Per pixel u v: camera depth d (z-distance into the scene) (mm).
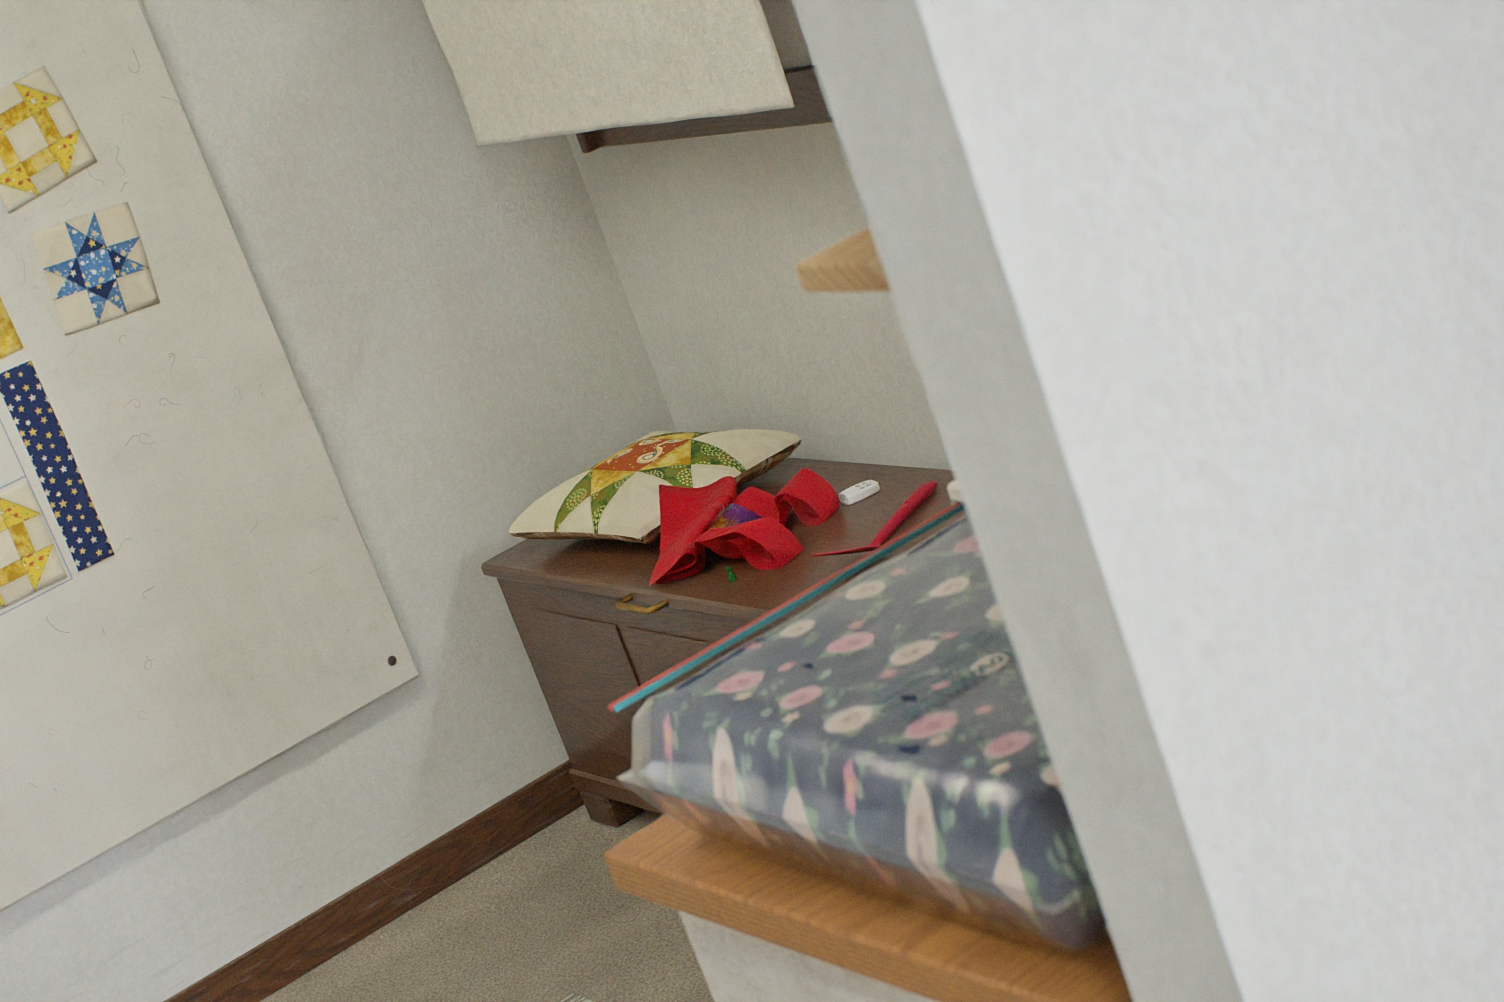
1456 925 1555
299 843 4420
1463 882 1555
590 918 4235
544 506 4345
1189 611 1427
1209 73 1402
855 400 4216
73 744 4175
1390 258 1482
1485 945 1569
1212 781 1446
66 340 4115
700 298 4456
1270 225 1434
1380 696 1506
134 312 4168
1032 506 1418
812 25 1380
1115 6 1366
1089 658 1440
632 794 4402
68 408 4126
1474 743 1549
